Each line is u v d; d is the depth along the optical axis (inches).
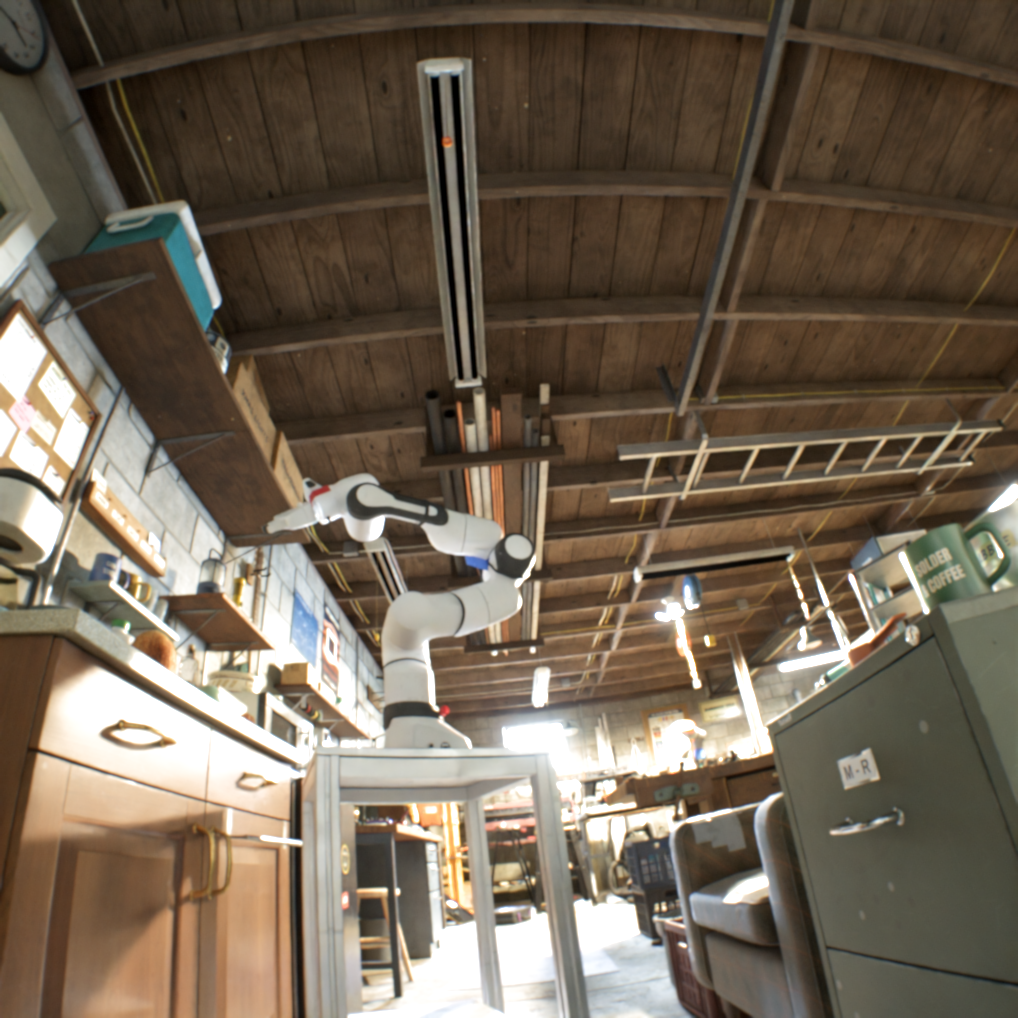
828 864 25.15
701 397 114.79
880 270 95.70
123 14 49.95
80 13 46.38
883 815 20.08
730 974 39.35
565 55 63.41
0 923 17.41
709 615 216.09
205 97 60.84
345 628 175.15
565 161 76.24
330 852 31.54
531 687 271.24
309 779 40.44
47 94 46.65
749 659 244.52
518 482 113.29
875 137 73.68
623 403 115.49
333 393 108.52
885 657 21.51
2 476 34.21
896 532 181.31
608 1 57.89
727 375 116.59
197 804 36.55
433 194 63.70
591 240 87.91
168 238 55.60
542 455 103.68
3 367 43.41
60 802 22.94
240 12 53.19
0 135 40.20
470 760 38.71
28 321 46.87
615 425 126.17
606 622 215.07
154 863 29.55
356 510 53.77
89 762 25.98
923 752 18.77
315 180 73.55
